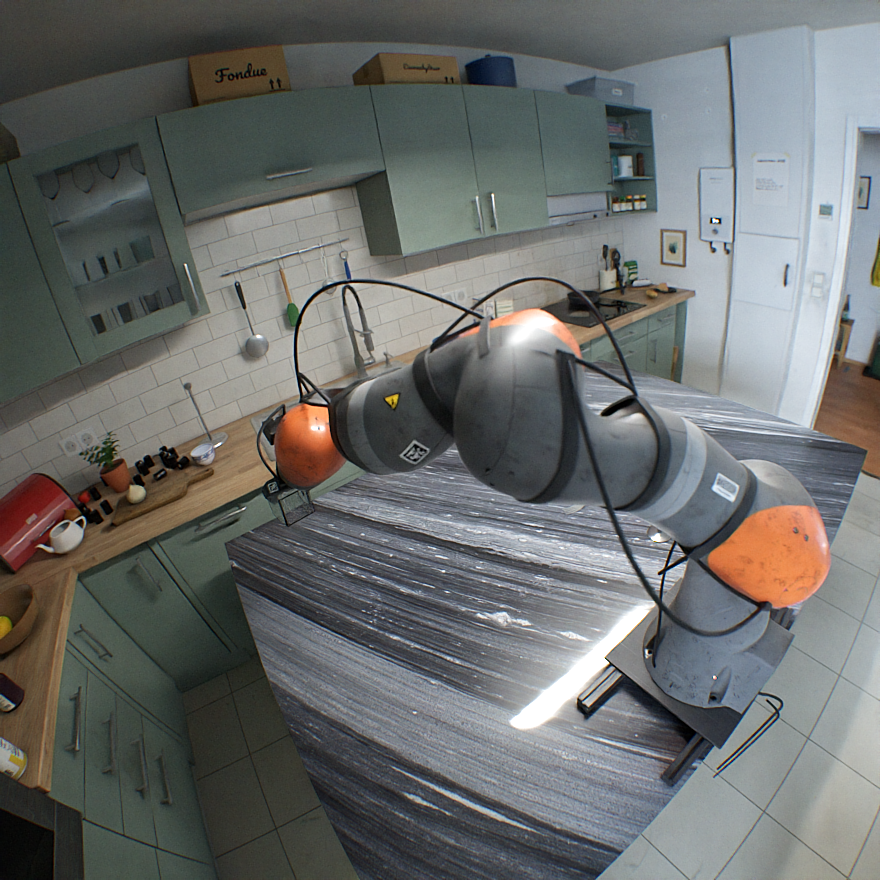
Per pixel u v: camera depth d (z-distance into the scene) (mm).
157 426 1654
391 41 1518
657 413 435
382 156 1457
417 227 1656
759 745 1027
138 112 1155
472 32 1527
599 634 826
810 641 1271
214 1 862
